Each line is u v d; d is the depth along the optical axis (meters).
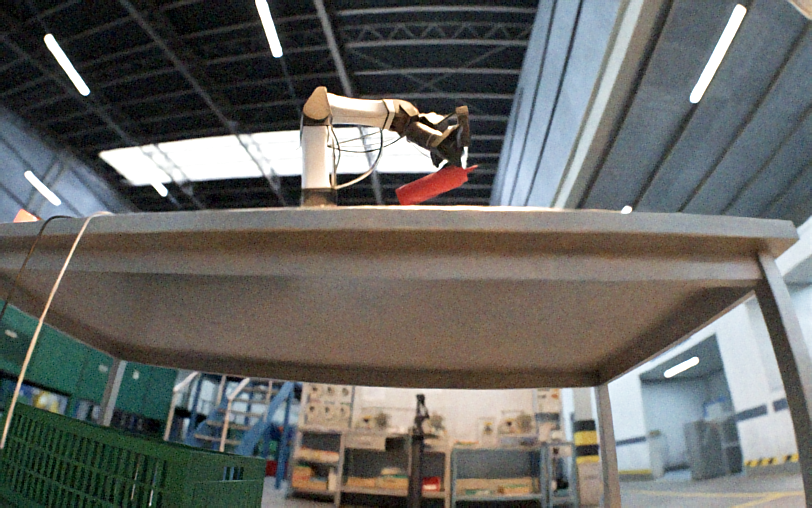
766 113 4.872
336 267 0.533
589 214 0.503
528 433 4.181
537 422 4.455
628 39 4.072
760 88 4.495
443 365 1.123
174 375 5.060
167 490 0.554
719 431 5.002
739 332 4.406
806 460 0.351
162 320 0.916
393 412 4.712
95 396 3.504
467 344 0.932
